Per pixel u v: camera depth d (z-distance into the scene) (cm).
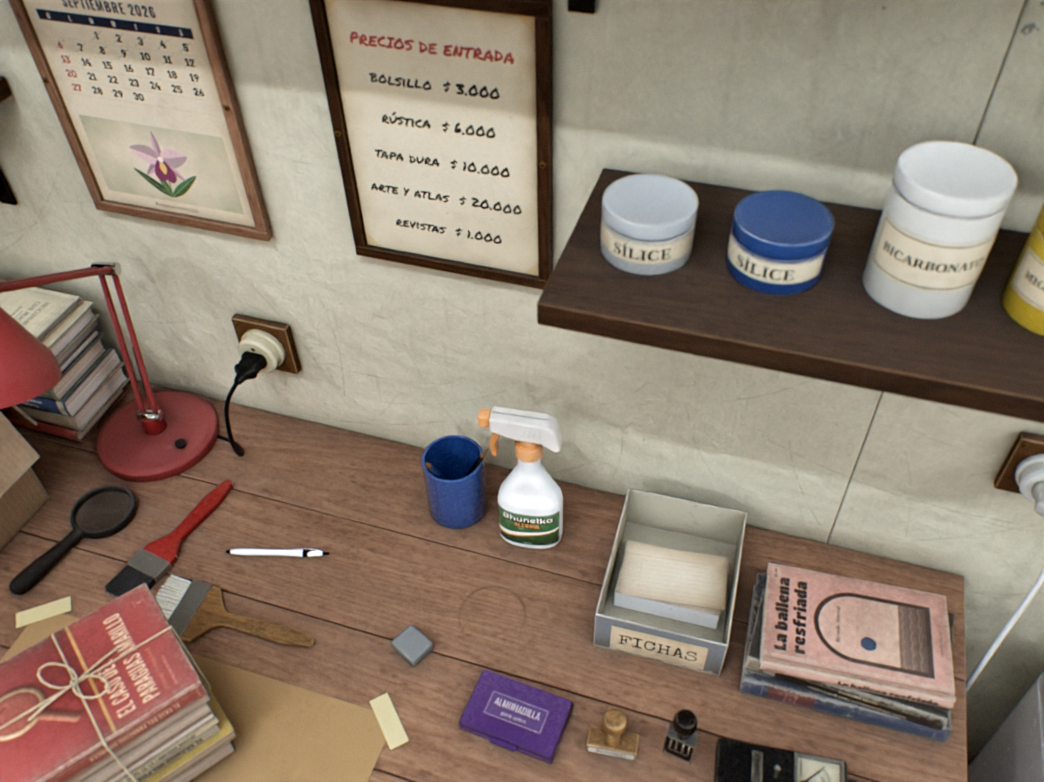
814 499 116.8
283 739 103.9
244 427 138.8
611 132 89.7
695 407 112.1
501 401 122.8
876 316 75.1
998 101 76.4
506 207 98.7
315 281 117.9
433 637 112.8
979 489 106.9
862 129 81.7
